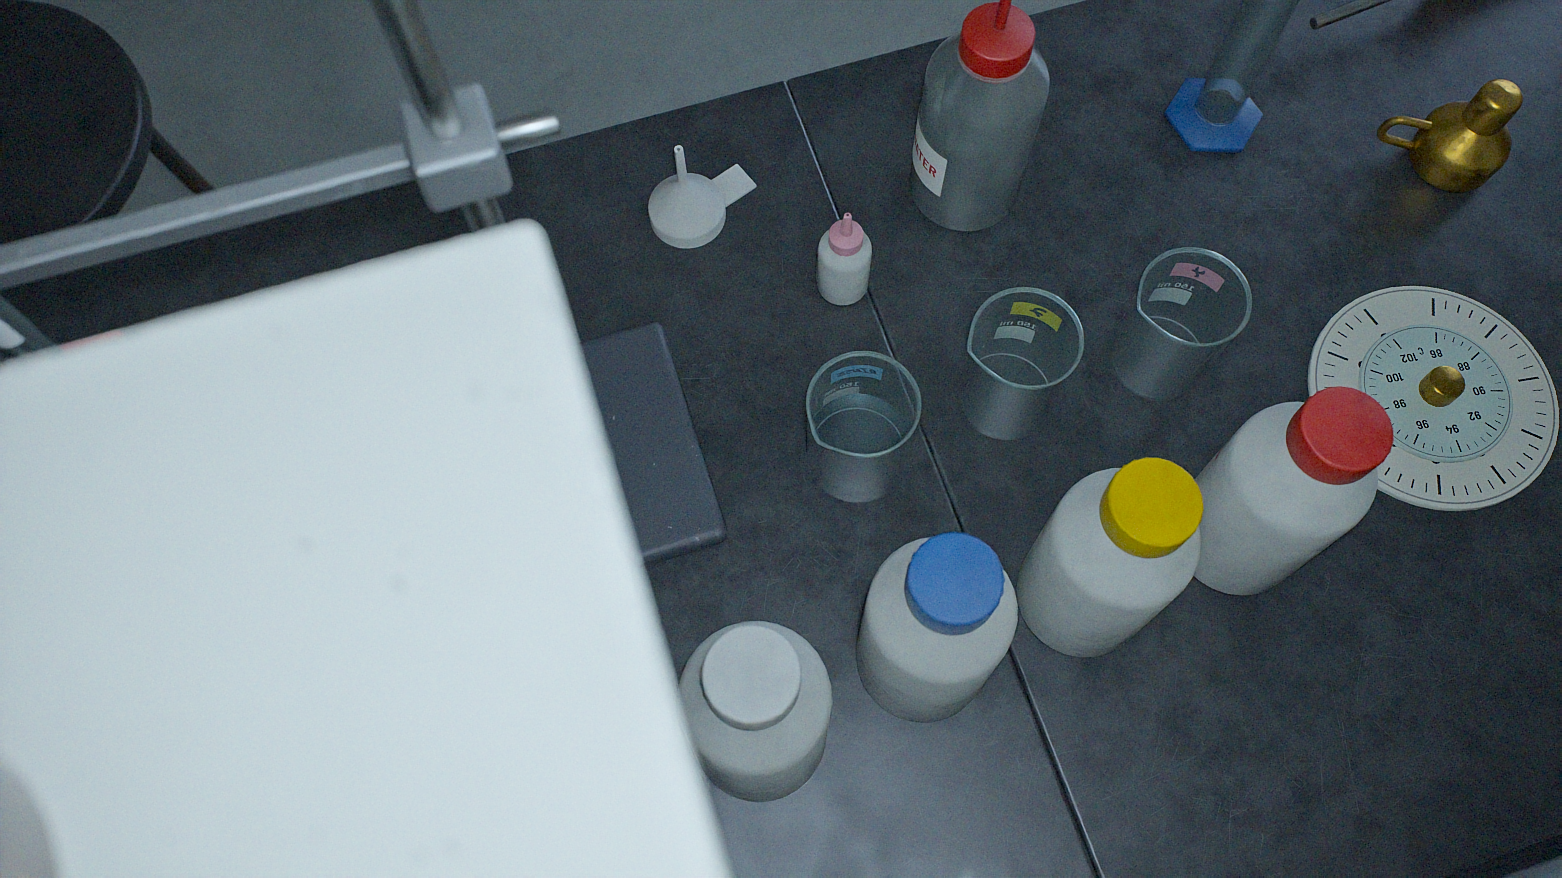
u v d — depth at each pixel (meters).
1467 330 0.796
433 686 0.199
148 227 0.396
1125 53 0.883
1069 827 0.689
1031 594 0.697
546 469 0.213
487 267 0.228
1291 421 0.612
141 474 0.213
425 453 0.214
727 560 0.747
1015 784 0.697
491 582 0.206
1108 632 0.664
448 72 1.983
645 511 0.740
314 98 1.966
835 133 0.860
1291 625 0.730
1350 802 0.693
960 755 0.704
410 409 0.217
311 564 0.207
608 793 0.193
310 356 0.221
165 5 2.036
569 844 0.190
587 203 0.840
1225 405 0.782
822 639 0.729
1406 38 0.887
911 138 0.858
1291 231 0.828
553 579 0.206
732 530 0.754
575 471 0.213
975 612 0.563
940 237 0.828
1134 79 0.875
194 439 0.215
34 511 0.211
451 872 0.189
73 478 0.213
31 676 0.200
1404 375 0.781
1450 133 0.813
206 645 0.202
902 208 0.837
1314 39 0.887
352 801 0.193
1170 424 0.778
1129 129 0.859
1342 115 0.863
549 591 0.205
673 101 1.960
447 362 0.221
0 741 0.197
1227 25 0.892
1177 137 0.857
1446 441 0.764
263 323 0.224
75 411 0.218
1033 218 0.833
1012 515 0.756
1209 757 0.702
